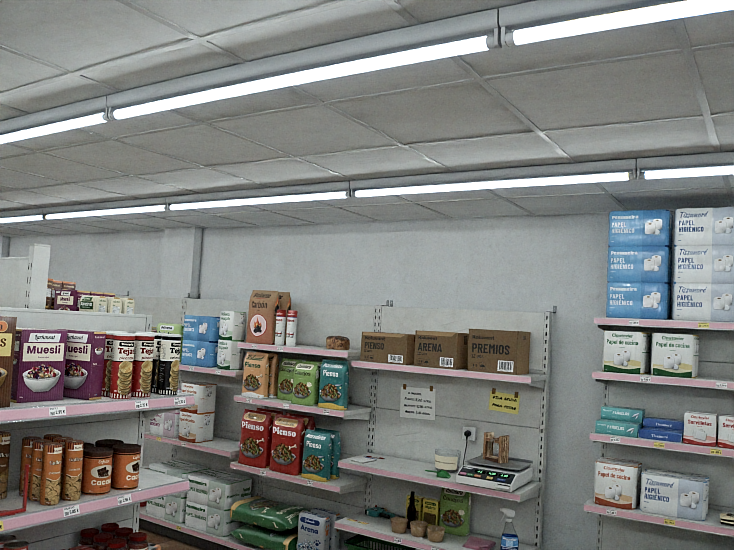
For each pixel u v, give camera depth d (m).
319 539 4.475
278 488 5.112
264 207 4.717
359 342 4.838
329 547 4.568
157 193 4.373
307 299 5.327
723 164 2.670
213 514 5.010
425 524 4.179
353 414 4.528
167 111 2.565
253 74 1.997
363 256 5.081
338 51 1.824
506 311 4.269
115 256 6.661
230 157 3.270
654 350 3.519
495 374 3.952
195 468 5.424
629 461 3.636
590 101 2.190
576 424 4.130
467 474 3.885
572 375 4.171
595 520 4.013
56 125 2.562
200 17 1.723
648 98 2.122
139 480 2.494
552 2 1.504
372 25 1.725
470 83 2.101
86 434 2.491
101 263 6.773
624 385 3.845
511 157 2.973
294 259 5.433
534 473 4.078
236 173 3.631
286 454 4.682
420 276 4.807
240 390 5.402
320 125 2.652
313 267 5.323
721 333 3.596
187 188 4.144
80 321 2.468
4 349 1.954
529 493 3.851
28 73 2.194
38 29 1.835
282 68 1.936
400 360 4.326
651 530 3.691
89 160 3.487
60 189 4.399
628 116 2.312
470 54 1.874
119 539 2.368
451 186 3.320
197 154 3.242
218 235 5.915
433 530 4.016
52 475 2.096
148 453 5.920
